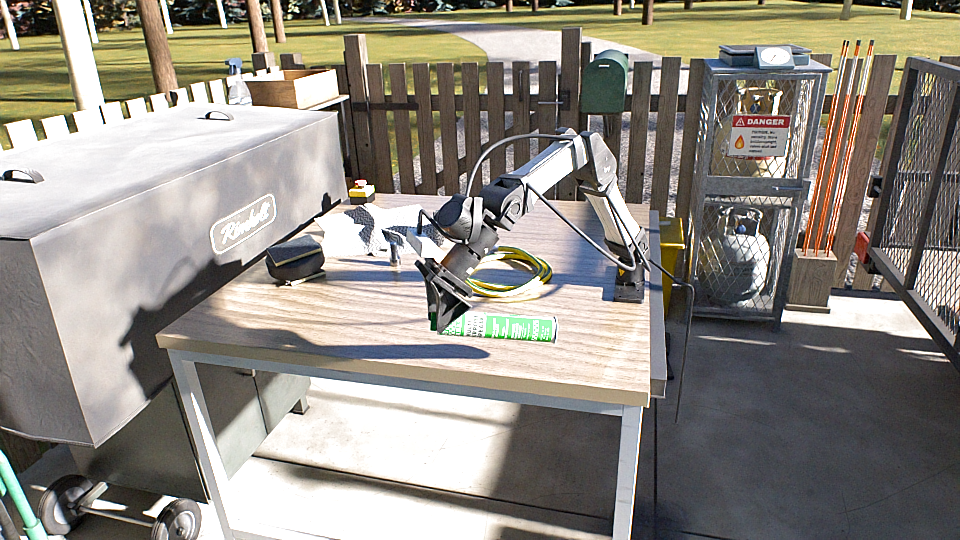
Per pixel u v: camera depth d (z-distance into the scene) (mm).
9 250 1131
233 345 1293
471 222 1032
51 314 1183
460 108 3189
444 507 1907
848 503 1844
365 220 1942
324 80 3048
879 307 2938
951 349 1699
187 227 1522
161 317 1472
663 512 1849
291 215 1983
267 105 2873
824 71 2274
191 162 1566
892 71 2592
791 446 2086
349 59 3220
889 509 1815
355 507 1922
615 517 1231
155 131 1889
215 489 1538
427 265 1073
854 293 3081
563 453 2108
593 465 2048
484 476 2023
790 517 1808
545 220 1910
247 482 2042
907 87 2099
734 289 2794
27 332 1214
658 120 2938
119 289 1333
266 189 1833
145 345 1430
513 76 3029
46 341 1215
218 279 1663
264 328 1351
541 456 2099
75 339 1237
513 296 1441
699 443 2122
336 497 1964
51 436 1329
